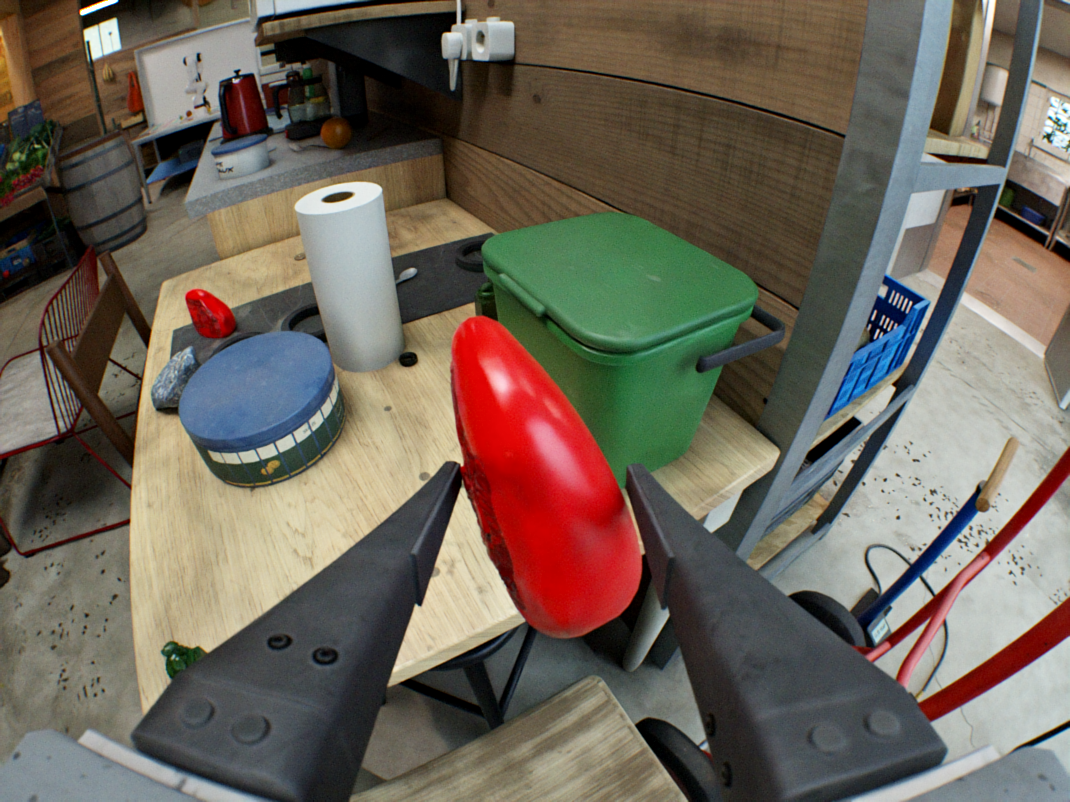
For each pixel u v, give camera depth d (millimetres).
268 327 717
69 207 2681
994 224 4188
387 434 549
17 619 894
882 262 408
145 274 2660
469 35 723
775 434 539
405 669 355
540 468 110
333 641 61
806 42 329
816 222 404
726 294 392
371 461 518
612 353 350
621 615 1114
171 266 2715
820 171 379
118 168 2792
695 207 531
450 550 438
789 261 448
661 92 499
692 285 402
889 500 1362
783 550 1254
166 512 447
